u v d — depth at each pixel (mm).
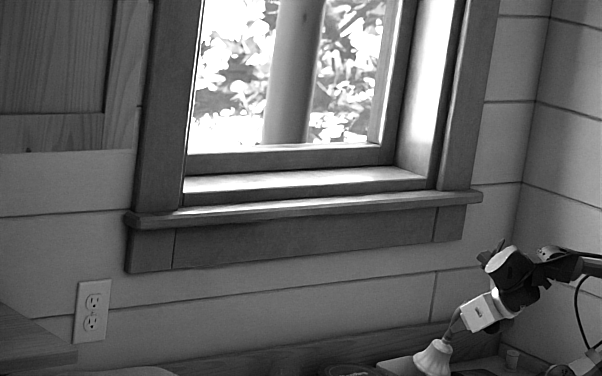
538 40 3337
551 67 3344
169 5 2634
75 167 2615
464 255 3356
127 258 2727
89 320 2710
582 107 3285
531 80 3356
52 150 2176
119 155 2670
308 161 3122
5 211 2544
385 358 3239
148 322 2810
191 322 2880
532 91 3367
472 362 3422
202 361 2896
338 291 3122
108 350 2765
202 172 2944
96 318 2717
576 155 3303
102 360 2762
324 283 3091
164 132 2697
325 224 3022
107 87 2212
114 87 2219
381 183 3126
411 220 3186
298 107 4914
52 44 2141
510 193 3406
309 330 3095
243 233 2885
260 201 2921
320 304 3097
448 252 3317
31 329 2459
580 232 3304
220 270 2893
